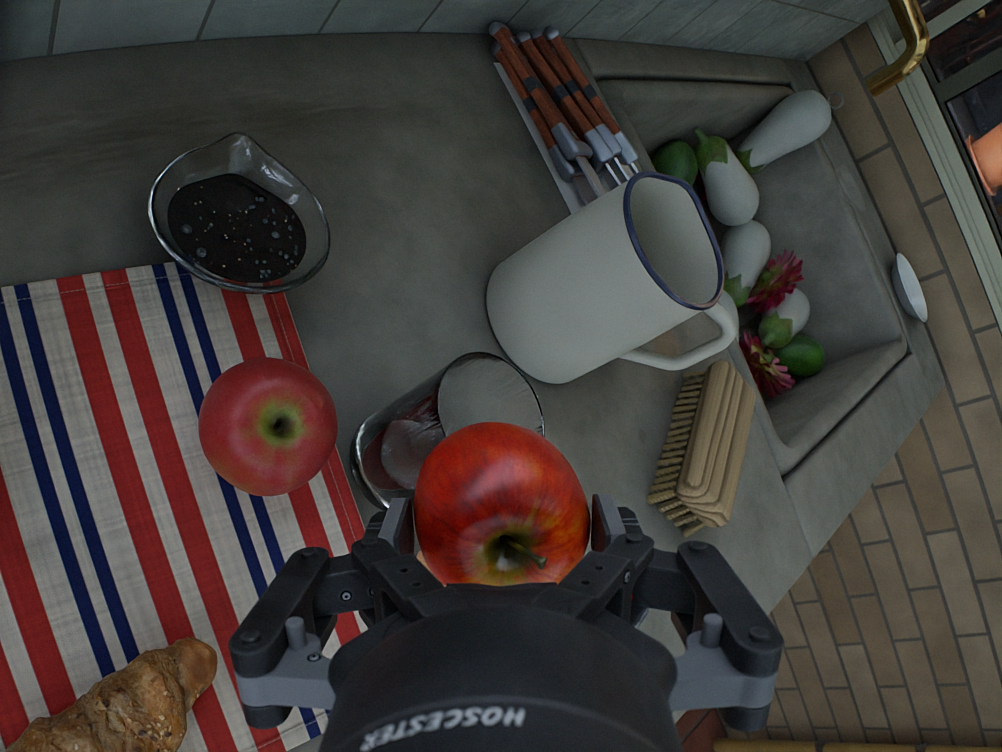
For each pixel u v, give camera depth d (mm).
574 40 644
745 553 625
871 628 1377
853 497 771
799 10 783
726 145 882
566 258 431
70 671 315
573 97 579
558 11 576
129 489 345
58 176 352
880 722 1439
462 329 487
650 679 132
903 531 1247
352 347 436
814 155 954
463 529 236
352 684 135
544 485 234
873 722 1453
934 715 1331
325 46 469
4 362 320
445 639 127
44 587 315
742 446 567
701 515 542
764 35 826
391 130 487
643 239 480
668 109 760
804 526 695
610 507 238
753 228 969
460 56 544
